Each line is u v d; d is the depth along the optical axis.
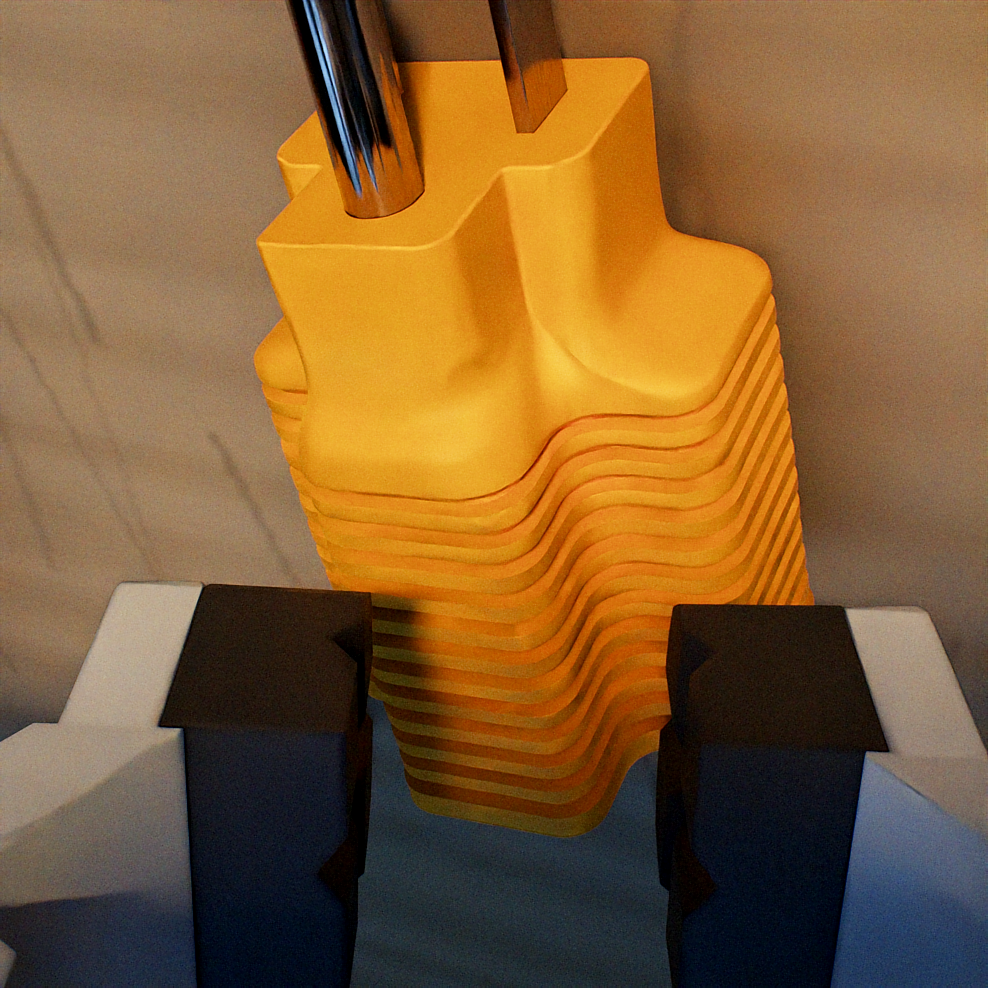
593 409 0.118
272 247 0.110
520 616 0.119
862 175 0.121
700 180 0.127
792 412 0.140
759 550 0.130
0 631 0.217
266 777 0.089
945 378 0.131
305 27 0.103
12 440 0.185
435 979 0.242
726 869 0.091
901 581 0.149
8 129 0.151
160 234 0.153
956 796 0.083
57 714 0.228
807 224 0.126
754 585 0.128
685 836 0.097
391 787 0.208
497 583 0.117
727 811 0.089
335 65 0.104
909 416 0.135
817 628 0.098
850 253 0.127
